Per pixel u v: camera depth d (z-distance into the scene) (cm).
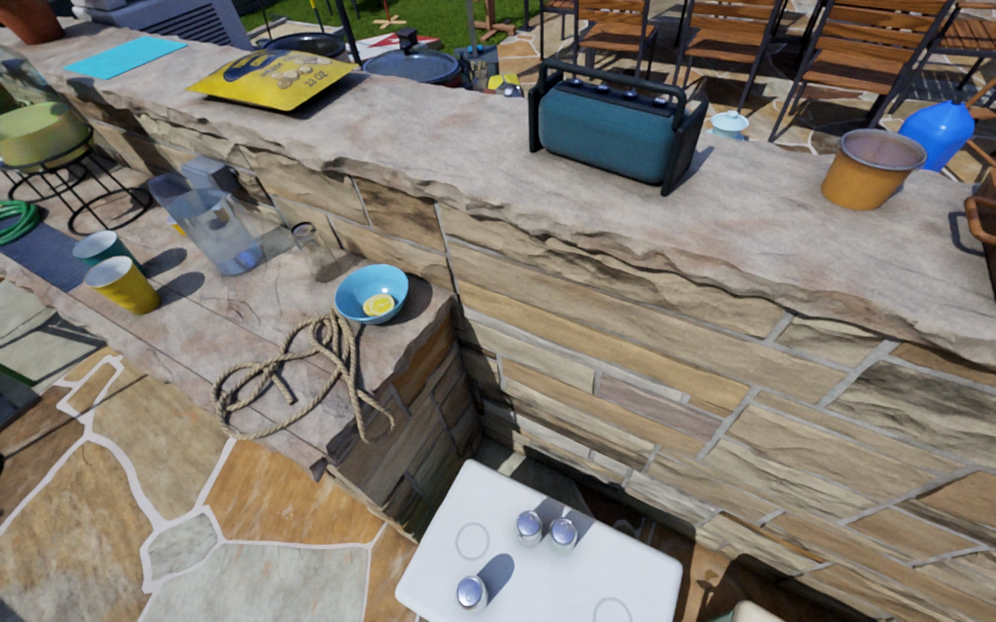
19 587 146.5
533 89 66.3
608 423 109.5
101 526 157.5
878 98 286.8
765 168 67.1
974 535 72.4
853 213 59.2
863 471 74.6
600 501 151.3
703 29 305.5
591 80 363.8
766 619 94.7
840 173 58.3
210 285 105.1
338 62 96.1
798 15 425.4
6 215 129.5
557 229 65.3
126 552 151.2
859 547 93.5
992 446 58.3
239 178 110.2
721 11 254.5
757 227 58.7
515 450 162.3
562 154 71.4
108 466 172.2
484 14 484.5
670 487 117.9
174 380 87.8
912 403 59.4
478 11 497.0
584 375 96.9
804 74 251.6
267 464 168.2
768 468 87.7
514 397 127.1
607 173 69.2
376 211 90.1
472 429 151.7
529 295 84.3
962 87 311.5
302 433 78.4
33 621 139.8
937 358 53.0
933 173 63.6
